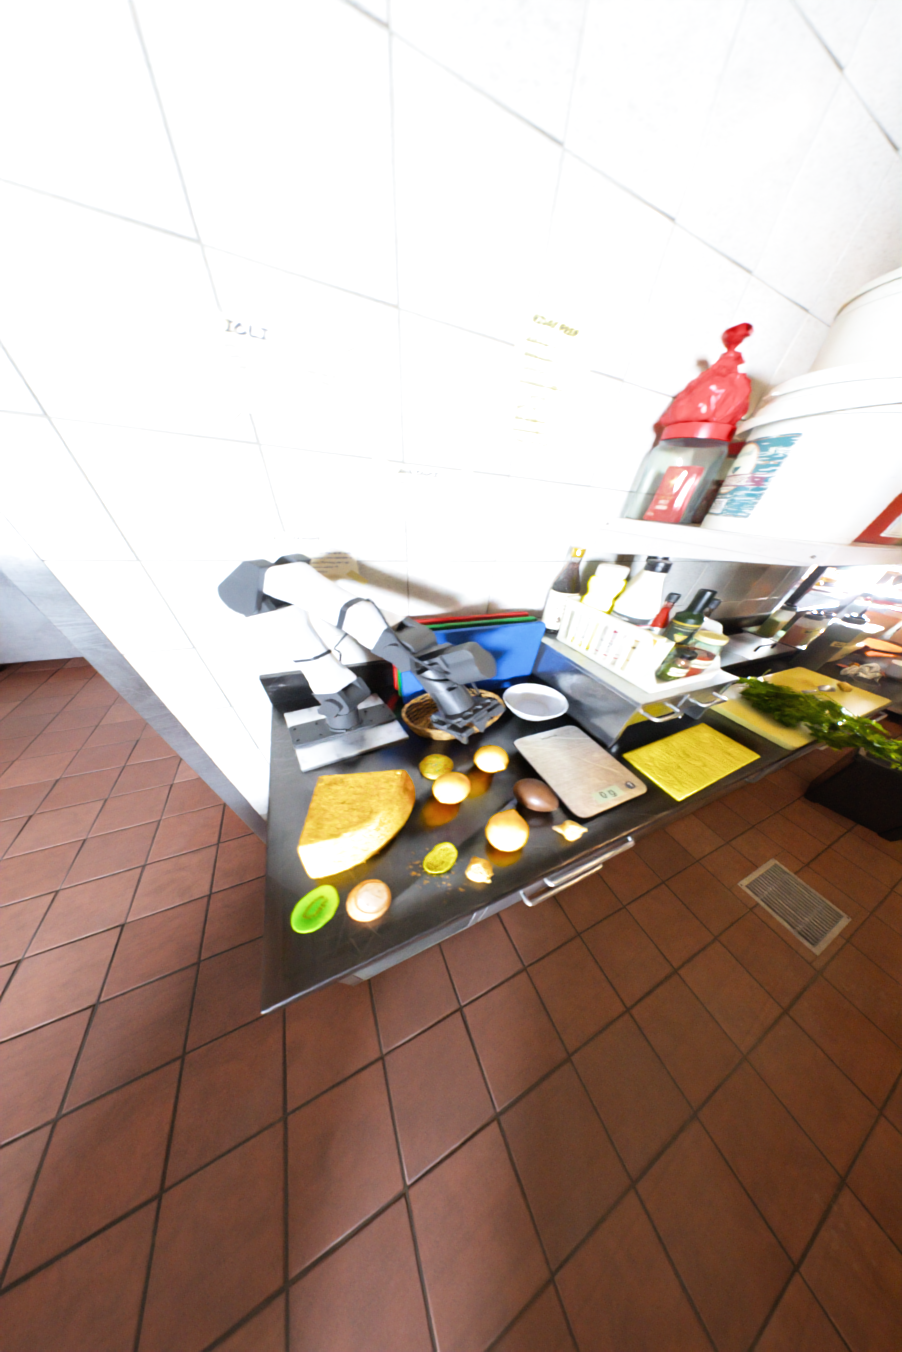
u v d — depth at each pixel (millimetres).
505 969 940
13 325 319
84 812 1246
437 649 447
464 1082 753
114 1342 503
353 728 651
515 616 801
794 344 662
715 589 1202
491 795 562
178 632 570
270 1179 630
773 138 443
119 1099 694
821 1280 590
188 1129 670
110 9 249
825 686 994
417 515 595
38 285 311
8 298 309
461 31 308
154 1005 819
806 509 496
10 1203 589
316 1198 617
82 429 379
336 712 580
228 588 443
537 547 752
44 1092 694
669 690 645
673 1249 603
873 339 409
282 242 347
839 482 465
